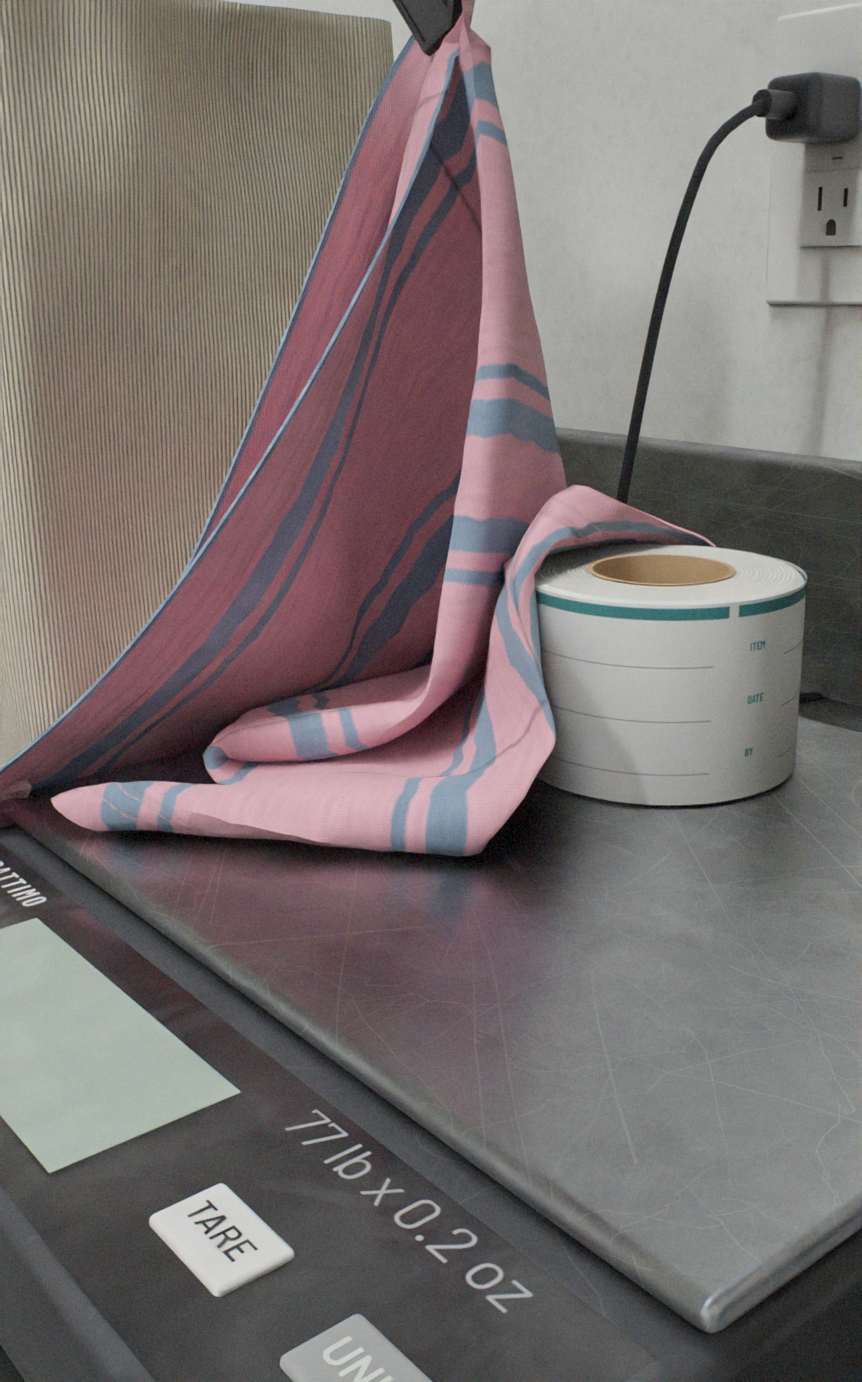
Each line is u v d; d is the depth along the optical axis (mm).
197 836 334
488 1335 186
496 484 363
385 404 397
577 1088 229
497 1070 234
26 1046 256
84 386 417
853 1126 217
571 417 706
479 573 364
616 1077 232
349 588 413
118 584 442
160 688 362
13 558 415
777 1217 196
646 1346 183
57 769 366
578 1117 221
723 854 320
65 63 388
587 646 343
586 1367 180
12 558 415
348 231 361
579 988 261
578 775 354
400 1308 191
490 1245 203
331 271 360
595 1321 188
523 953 275
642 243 646
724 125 503
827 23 541
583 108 658
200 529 455
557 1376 178
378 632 437
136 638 340
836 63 542
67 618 428
